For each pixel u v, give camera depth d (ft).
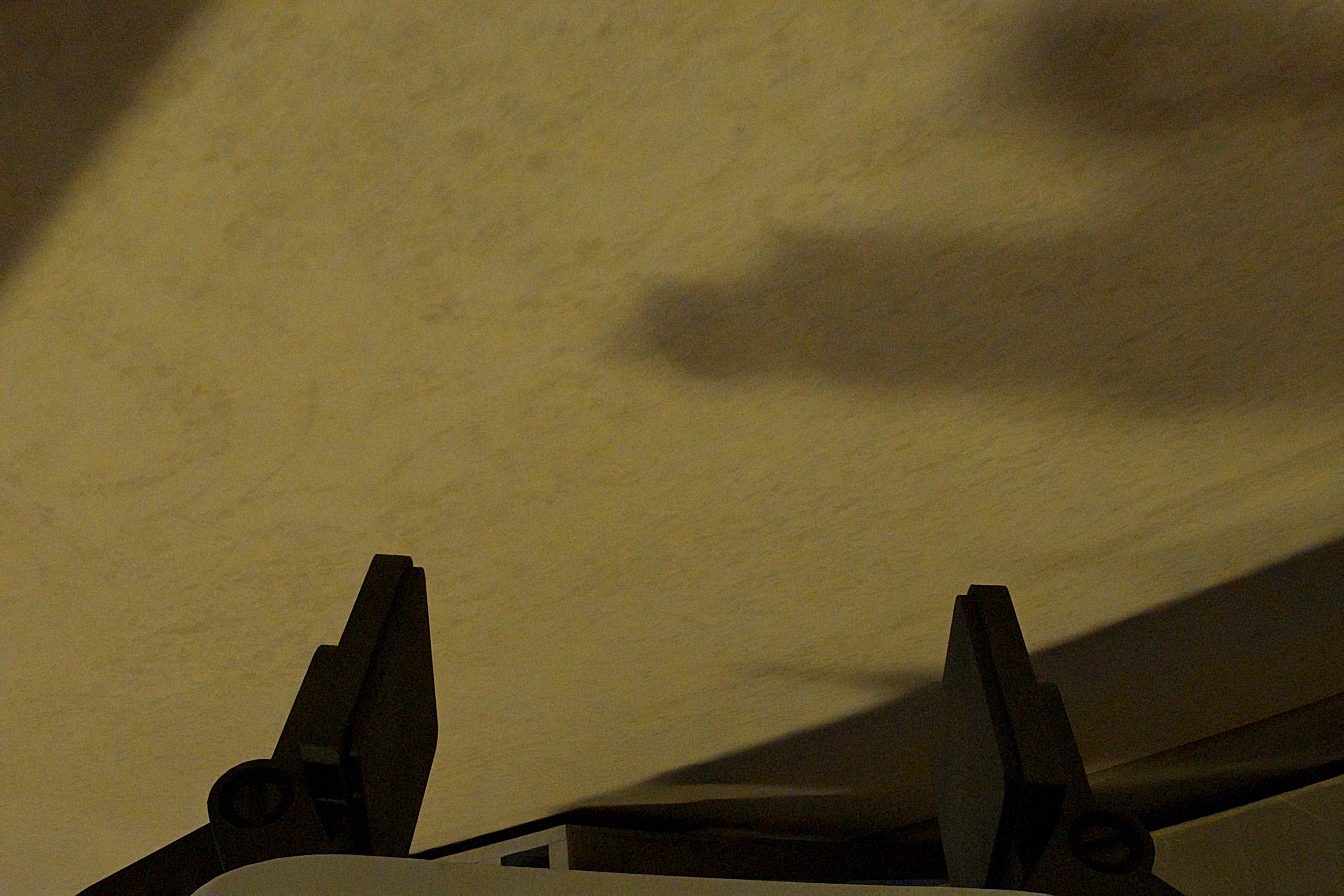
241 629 1.329
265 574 1.194
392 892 0.341
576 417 0.976
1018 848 0.451
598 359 0.900
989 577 1.457
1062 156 0.740
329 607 1.295
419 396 0.917
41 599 1.194
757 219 0.769
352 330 0.826
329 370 0.868
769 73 0.651
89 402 0.863
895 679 1.836
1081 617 1.672
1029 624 1.666
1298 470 1.275
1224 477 1.263
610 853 2.503
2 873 2.775
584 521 1.163
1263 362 1.026
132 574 1.159
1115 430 1.118
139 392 0.861
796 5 0.608
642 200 0.739
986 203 0.778
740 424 1.020
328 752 0.449
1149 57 0.663
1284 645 2.038
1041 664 1.880
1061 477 1.205
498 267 0.783
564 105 0.656
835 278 0.839
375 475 1.026
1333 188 0.794
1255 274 0.890
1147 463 1.200
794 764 2.325
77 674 1.420
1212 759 2.947
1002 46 0.647
